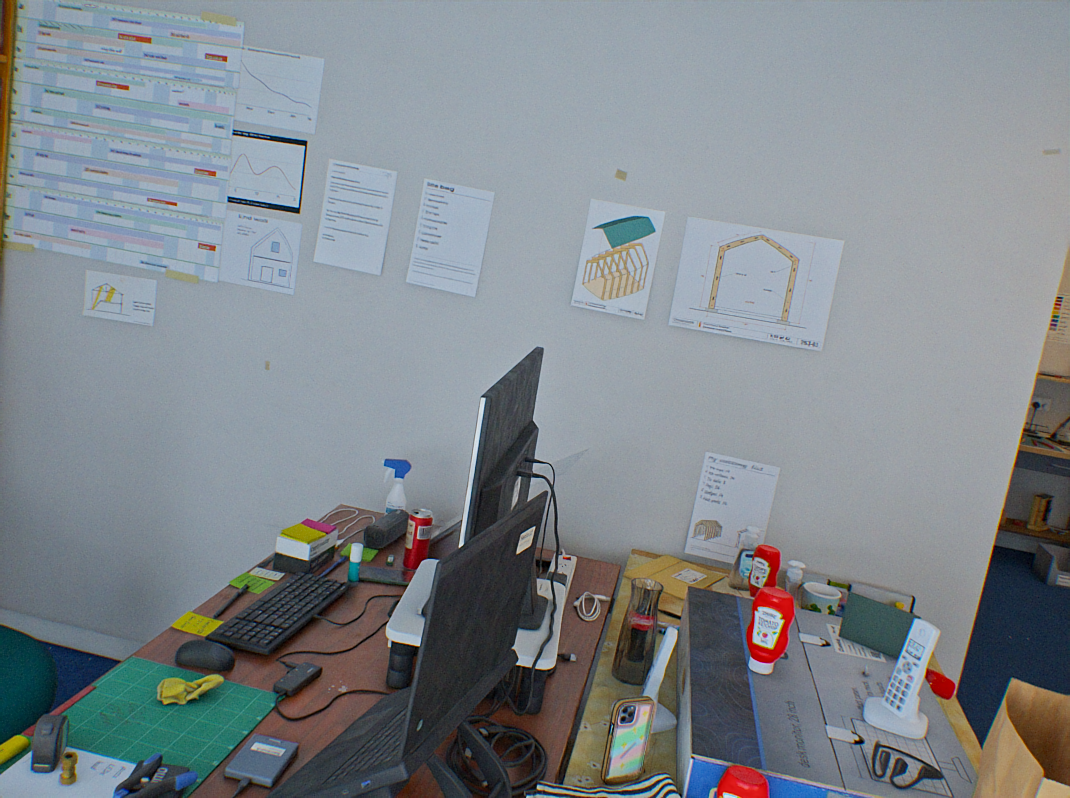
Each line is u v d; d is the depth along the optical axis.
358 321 3.028
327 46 2.918
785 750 1.644
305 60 2.935
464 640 1.419
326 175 2.978
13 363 3.273
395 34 2.875
